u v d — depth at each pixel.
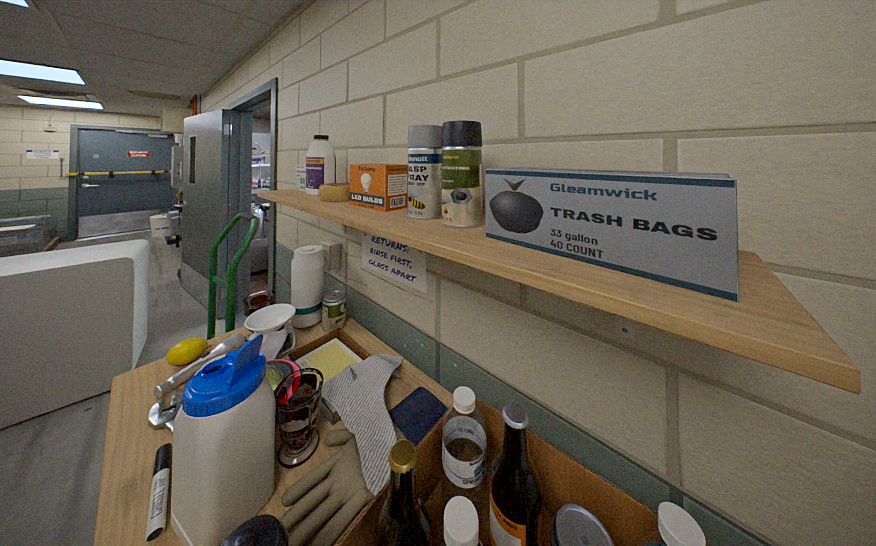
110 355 1.319
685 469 0.331
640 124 0.366
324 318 0.747
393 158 0.720
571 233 0.272
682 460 0.333
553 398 0.437
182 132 3.026
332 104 0.950
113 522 0.359
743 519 0.299
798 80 0.279
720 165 0.316
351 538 0.287
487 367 0.518
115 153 4.009
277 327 0.640
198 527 0.319
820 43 0.271
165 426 0.480
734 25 0.311
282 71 1.295
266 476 0.377
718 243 0.199
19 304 1.161
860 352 0.253
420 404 0.510
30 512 0.871
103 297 1.308
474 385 0.538
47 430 1.132
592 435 0.400
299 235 1.125
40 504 0.891
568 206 0.275
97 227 3.874
